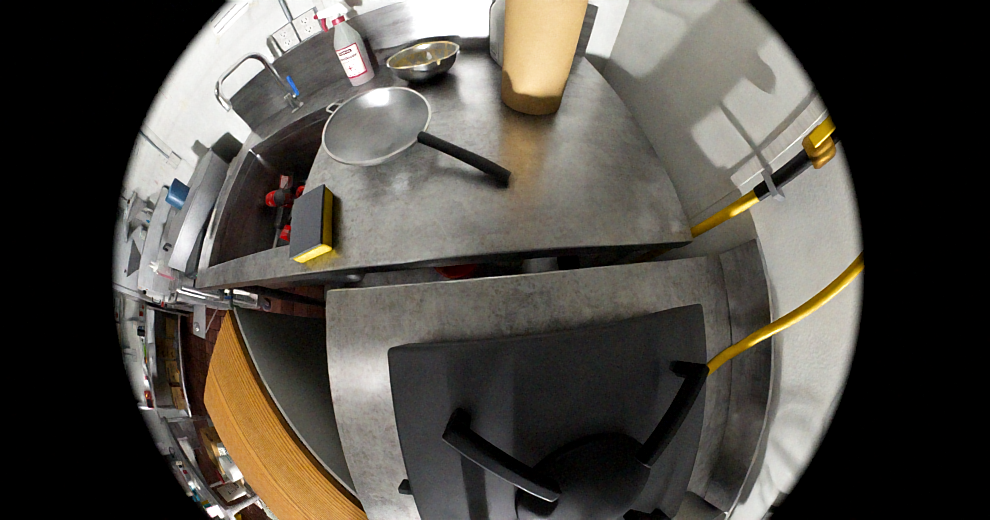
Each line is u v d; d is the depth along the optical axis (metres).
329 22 0.230
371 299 0.262
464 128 0.334
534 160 0.314
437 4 0.275
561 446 0.152
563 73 0.257
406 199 0.298
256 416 0.290
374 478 0.195
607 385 0.166
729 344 0.232
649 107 0.390
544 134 0.330
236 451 0.227
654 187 0.307
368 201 0.299
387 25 0.306
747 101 0.112
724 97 0.160
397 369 0.171
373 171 0.314
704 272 0.267
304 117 0.394
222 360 0.320
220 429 0.237
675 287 0.262
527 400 0.165
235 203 0.375
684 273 0.267
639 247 0.296
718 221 0.250
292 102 0.369
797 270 0.101
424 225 0.287
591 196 0.298
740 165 0.193
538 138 0.327
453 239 0.281
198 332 0.628
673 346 0.171
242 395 0.300
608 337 0.177
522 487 0.108
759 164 0.147
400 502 0.184
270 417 0.296
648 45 0.270
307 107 0.402
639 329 0.178
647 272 0.268
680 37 0.164
